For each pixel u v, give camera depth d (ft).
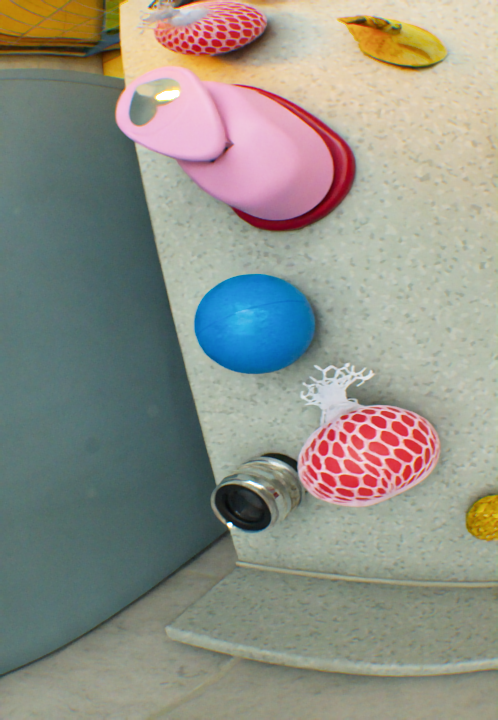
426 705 0.585
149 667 0.918
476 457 0.898
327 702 0.703
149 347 1.377
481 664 0.630
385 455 0.756
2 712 0.638
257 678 0.849
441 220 0.812
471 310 0.833
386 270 0.888
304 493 1.053
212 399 1.159
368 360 0.955
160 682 0.848
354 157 0.849
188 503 1.454
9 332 1.016
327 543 1.122
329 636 0.896
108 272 1.267
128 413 1.293
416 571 1.027
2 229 1.000
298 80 0.840
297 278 0.976
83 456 1.157
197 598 1.237
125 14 0.940
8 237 1.015
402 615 0.917
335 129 0.846
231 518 1.028
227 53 0.881
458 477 0.926
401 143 0.798
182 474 1.445
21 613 0.915
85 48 3.935
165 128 0.740
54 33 3.226
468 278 0.820
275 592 1.113
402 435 0.771
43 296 1.096
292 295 0.865
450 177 0.778
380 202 0.854
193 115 0.710
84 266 1.201
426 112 0.752
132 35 0.964
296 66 0.828
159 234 1.101
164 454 1.391
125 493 1.254
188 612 1.067
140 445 1.318
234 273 1.039
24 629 0.902
